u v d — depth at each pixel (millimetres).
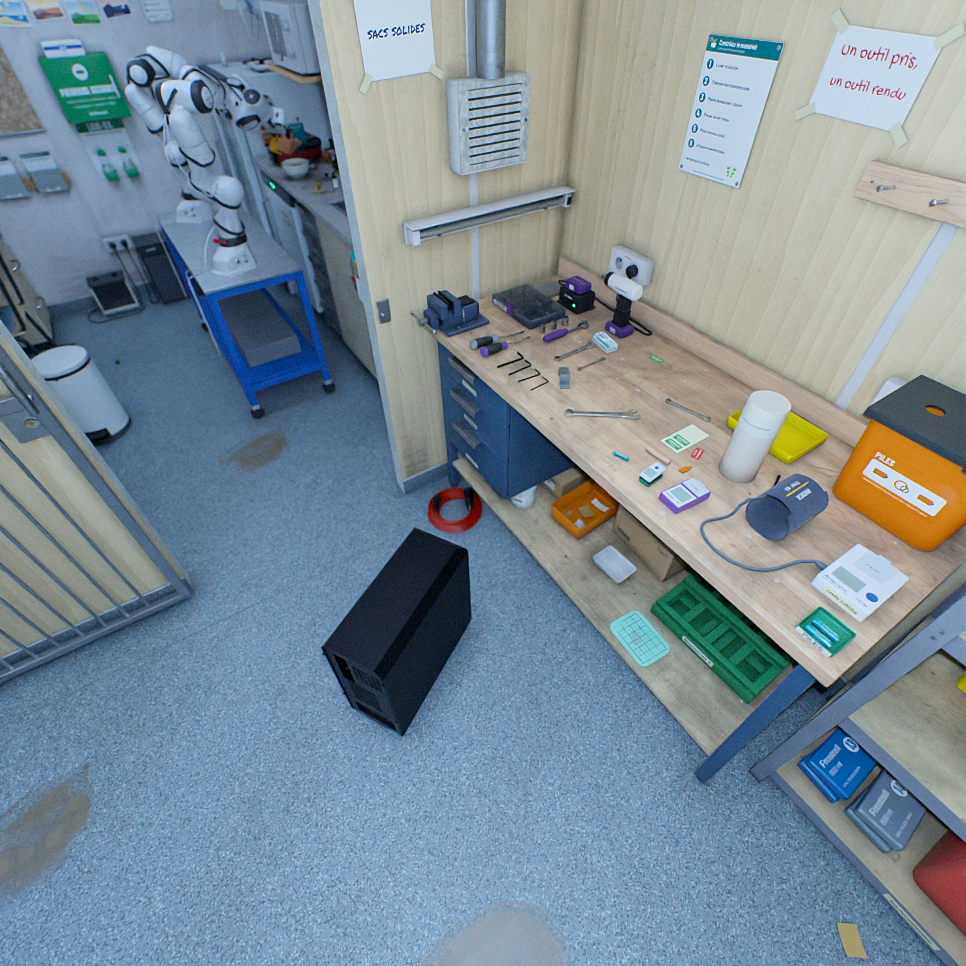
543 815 1562
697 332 1664
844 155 1162
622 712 1769
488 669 1878
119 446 2735
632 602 1860
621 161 1666
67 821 1561
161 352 3365
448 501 2445
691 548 1159
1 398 1334
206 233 2817
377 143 1481
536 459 1934
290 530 2332
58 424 1430
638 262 1721
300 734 1729
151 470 2607
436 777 1636
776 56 1190
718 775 1633
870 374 1297
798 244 1318
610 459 1361
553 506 2073
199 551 2255
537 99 1659
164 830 1544
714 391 1562
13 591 1696
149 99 2564
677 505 1219
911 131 1052
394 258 1720
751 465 1250
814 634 997
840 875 1456
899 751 1171
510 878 1458
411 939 1370
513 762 1664
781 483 1164
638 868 1471
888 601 1062
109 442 2749
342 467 2610
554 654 1915
